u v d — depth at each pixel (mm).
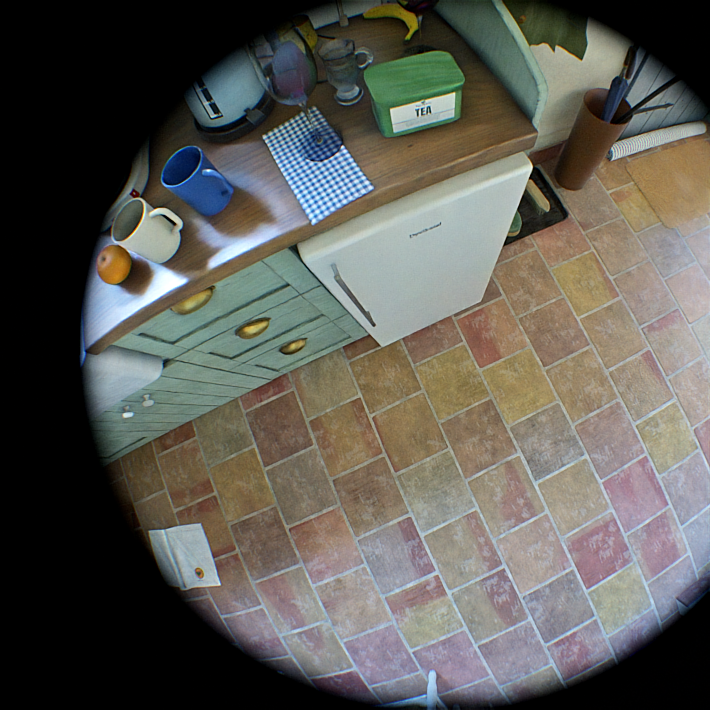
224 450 1290
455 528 1237
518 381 1351
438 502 1257
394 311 995
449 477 1276
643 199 1530
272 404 1330
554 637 1144
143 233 415
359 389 1345
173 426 1175
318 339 1096
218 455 1285
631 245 1477
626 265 1456
